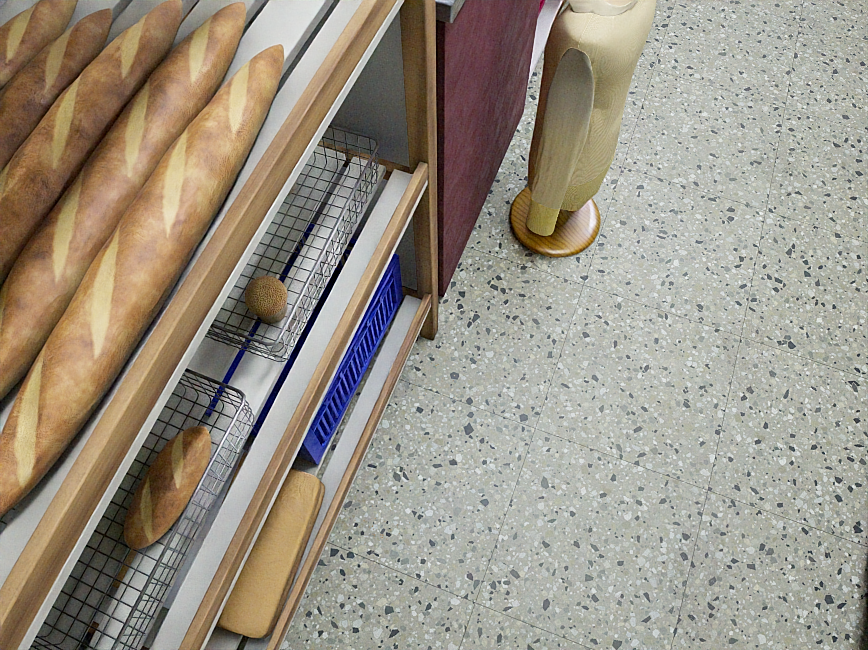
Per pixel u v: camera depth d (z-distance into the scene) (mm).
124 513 848
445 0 842
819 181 1821
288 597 1195
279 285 918
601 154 1412
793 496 1453
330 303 974
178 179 541
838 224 1759
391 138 1123
